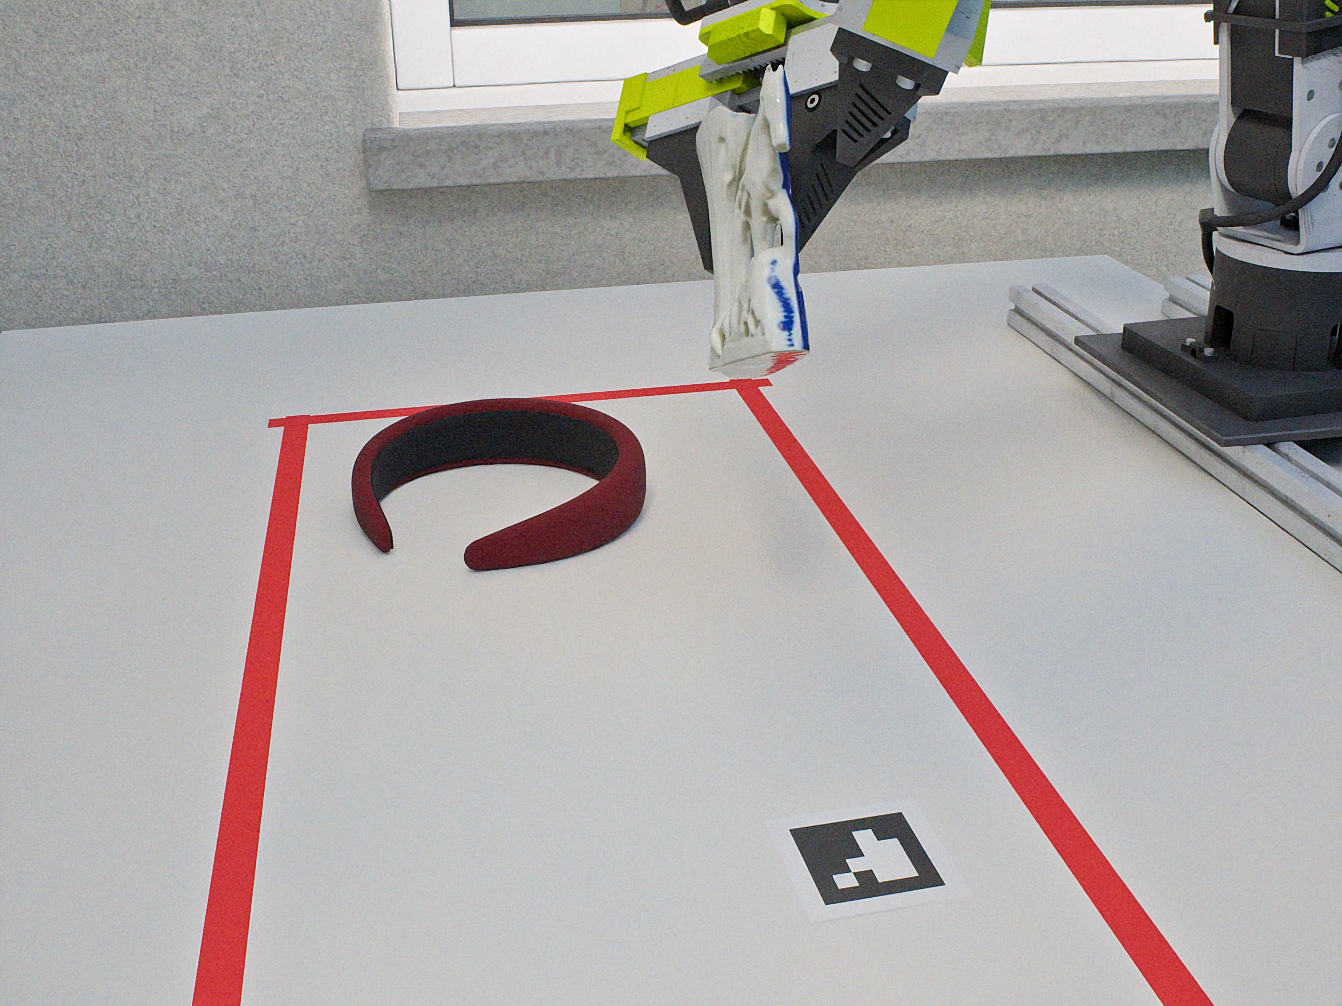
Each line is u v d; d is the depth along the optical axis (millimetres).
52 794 557
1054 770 562
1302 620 667
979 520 773
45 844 528
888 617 678
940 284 1194
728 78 612
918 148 1256
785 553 741
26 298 1207
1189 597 690
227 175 1197
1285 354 828
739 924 485
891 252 1329
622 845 525
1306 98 765
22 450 891
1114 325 1086
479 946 477
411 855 521
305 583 720
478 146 1189
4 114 1146
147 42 1145
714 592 704
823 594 700
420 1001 453
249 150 1193
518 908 494
